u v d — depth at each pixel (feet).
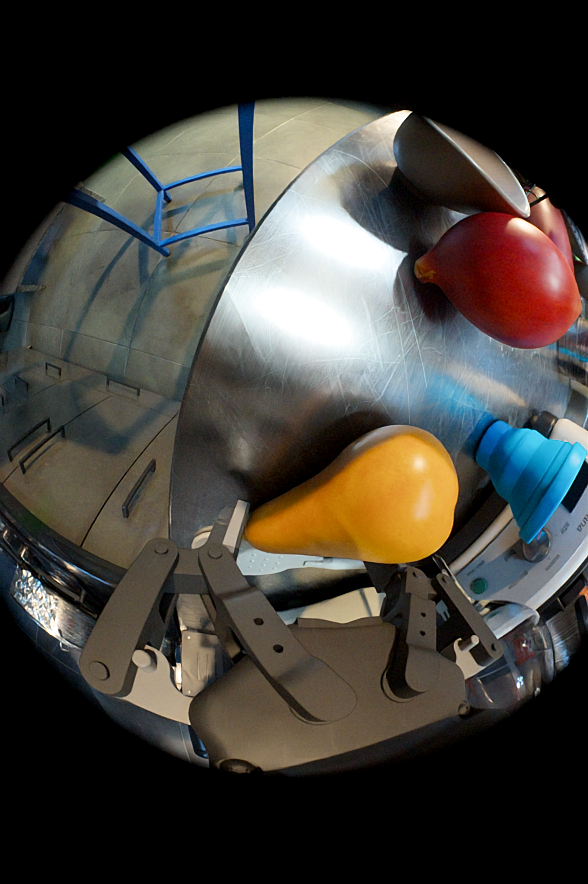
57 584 0.381
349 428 0.358
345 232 0.196
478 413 0.411
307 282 0.231
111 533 0.788
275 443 0.344
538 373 0.401
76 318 1.596
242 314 0.238
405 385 0.336
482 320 0.191
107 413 1.552
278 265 0.212
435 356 0.318
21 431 0.561
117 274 1.569
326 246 0.206
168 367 2.591
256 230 0.179
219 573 0.174
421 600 0.179
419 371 0.327
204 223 1.602
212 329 0.239
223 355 0.260
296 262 0.214
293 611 0.664
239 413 0.307
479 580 0.464
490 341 0.317
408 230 0.194
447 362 0.327
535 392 0.440
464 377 0.351
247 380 0.285
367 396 0.334
